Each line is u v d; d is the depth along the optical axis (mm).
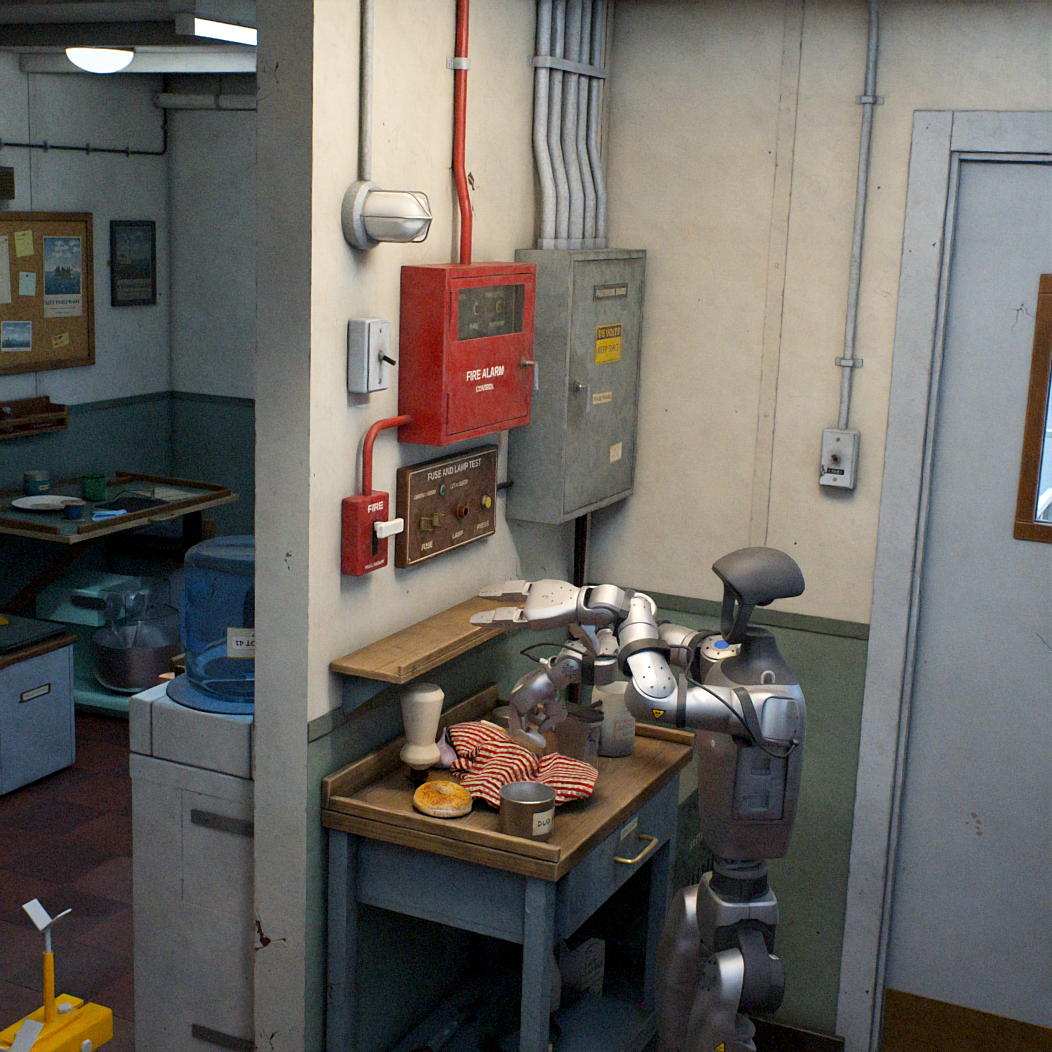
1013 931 3193
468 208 2660
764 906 2465
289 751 2487
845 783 3253
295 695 2463
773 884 3362
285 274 2339
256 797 2532
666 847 2903
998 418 3035
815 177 3068
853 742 3230
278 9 2268
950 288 3033
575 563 3298
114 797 4776
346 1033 2607
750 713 2272
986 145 2912
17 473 5610
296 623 2439
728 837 2417
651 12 3156
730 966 2393
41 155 5526
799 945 3360
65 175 5645
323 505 2427
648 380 3292
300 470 2387
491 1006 2876
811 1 3015
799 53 3038
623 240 3264
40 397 5650
